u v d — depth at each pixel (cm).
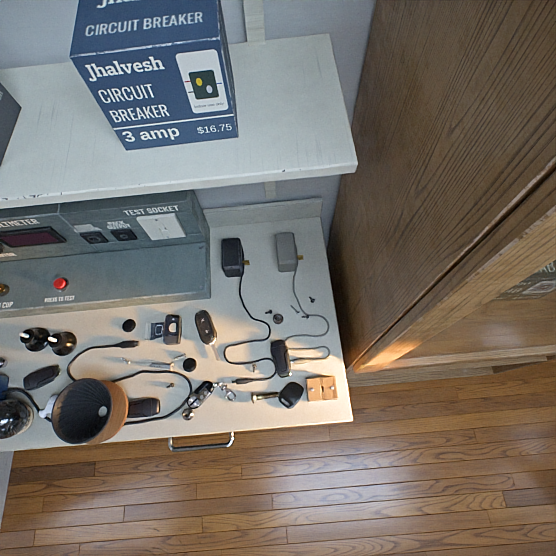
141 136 41.2
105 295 80.6
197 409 75.0
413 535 138.1
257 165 41.3
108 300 80.2
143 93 36.2
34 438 74.5
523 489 141.9
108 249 84.4
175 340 79.3
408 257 43.3
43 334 81.6
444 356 82.2
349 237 76.1
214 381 77.0
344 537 139.1
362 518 141.1
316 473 148.0
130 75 34.3
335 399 72.6
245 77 46.8
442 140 32.3
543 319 88.0
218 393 76.0
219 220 88.6
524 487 142.1
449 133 31.0
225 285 85.3
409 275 43.5
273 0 46.4
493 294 35.0
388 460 148.3
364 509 142.3
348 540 138.7
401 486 144.6
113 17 33.8
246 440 154.2
